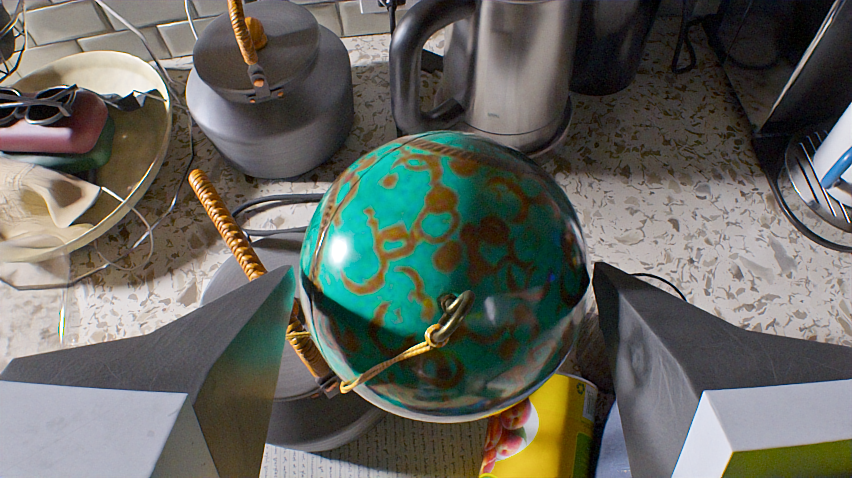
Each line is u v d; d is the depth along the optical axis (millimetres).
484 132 518
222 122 496
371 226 122
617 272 128
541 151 536
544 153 538
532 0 392
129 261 529
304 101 498
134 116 609
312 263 132
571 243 130
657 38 639
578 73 574
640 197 537
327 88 509
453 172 125
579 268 131
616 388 118
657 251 509
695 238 513
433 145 132
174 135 601
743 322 472
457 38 453
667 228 520
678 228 519
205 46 497
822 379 80
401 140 140
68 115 483
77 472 66
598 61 552
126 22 489
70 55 632
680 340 93
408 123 471
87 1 570
